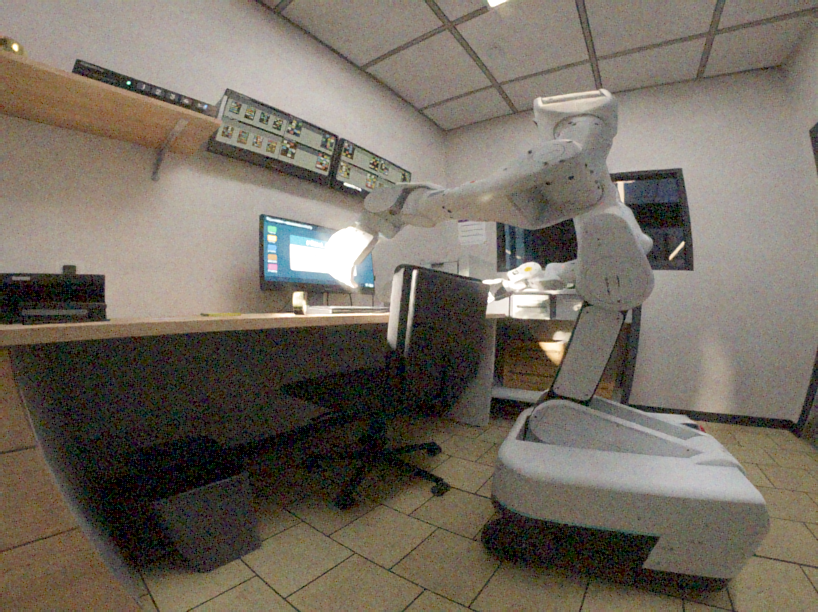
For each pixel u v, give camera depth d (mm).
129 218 713
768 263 1077
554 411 641
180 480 667
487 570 546
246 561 541
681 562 374
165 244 823
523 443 661
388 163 1450
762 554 418
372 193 583
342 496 821
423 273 657
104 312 406
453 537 683
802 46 592
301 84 1042
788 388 1063
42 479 246
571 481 487
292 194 1171
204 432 983
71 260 609
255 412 1158
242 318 466
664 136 1234
